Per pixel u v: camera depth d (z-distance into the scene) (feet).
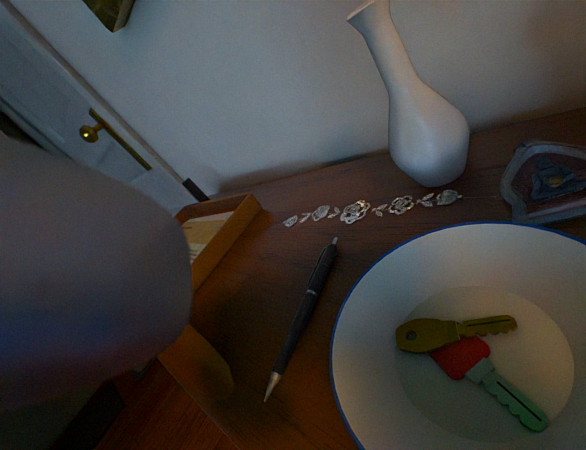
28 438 5.856
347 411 0.426
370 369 0.489
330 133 1.223
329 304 0.712
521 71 0.729
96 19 1.442
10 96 3.283
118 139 2.486
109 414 5.698
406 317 0.548
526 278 0.450
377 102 1.004
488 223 0.502
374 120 1.065
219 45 1.170
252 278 1.009
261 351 0.735
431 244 0.563
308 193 1.219
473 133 0.843
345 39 0.898
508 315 0.437
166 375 5.536
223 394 0.679
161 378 5.562
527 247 0.453
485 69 0.767
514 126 0.760
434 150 0.677
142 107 1.874
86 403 6.584
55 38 1.785
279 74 1.128
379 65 0.648
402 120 0.688
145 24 1.294
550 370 0.374
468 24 0.714
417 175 0.754
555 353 0.383
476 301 0.494
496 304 0.471
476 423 0.381
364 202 0.917
